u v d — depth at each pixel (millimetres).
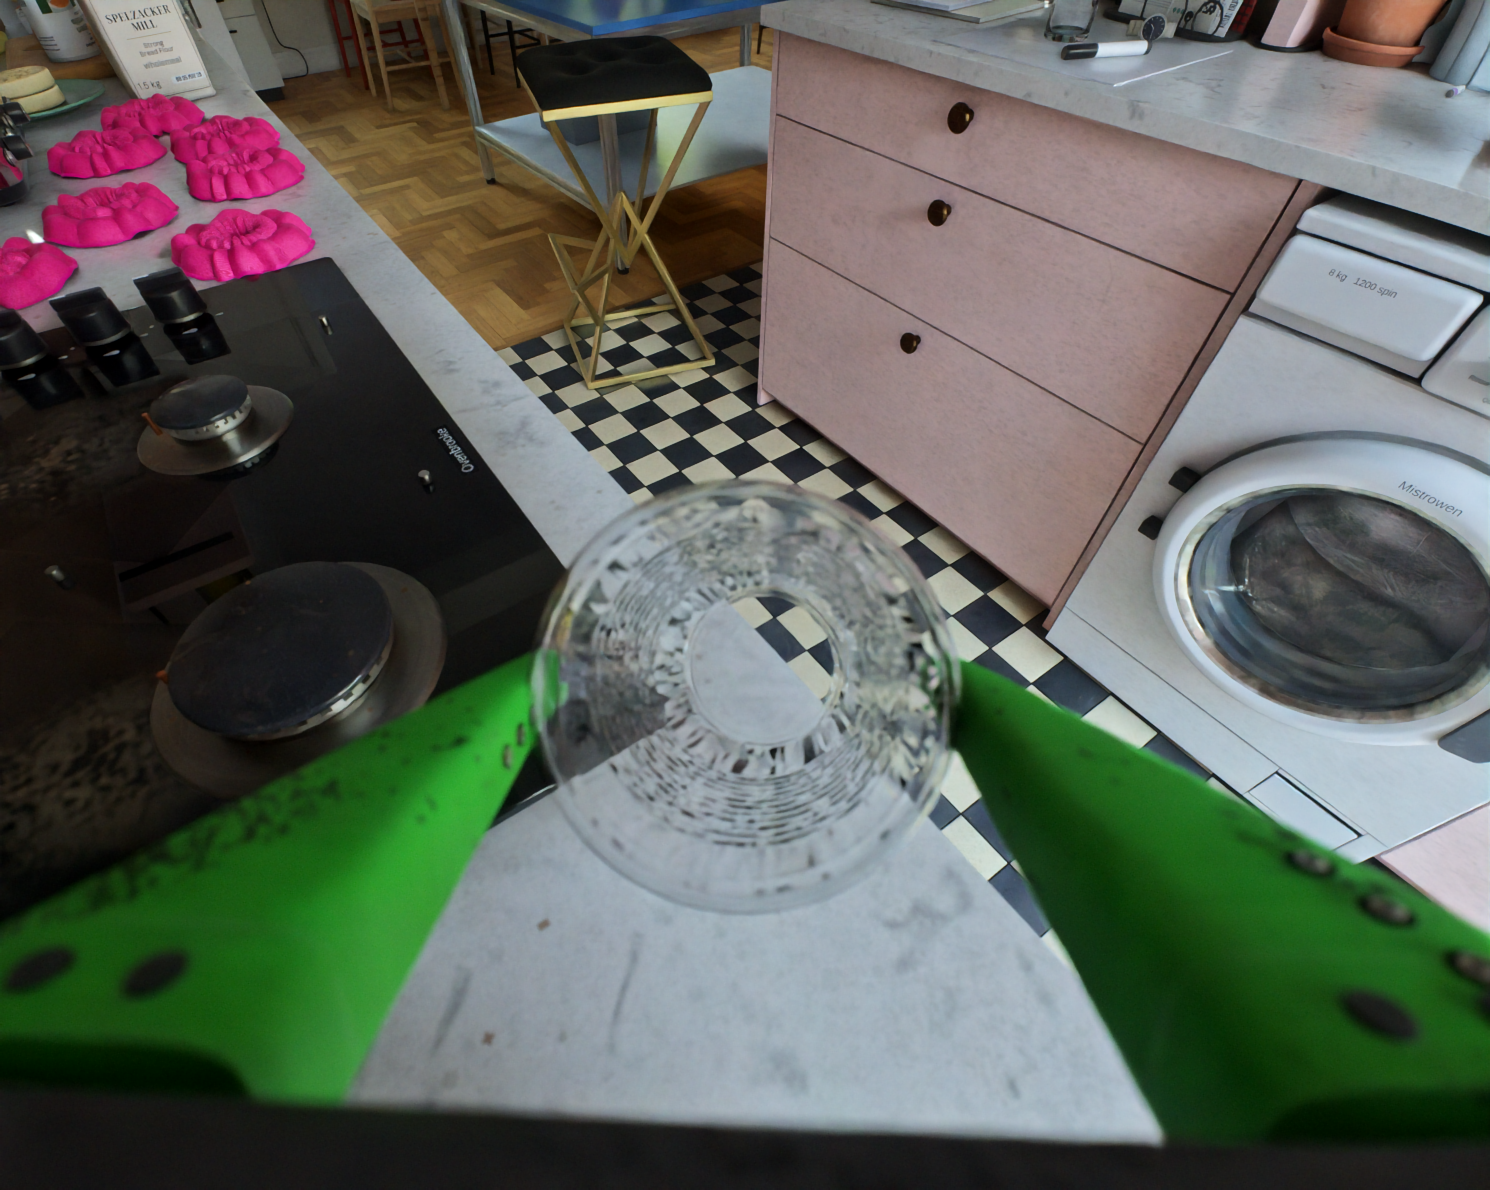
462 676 324
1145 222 961
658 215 2902
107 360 512
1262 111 856
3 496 414
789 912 262
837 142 1343
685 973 249
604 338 2265
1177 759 1271
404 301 578
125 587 364
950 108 1121
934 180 1205
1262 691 1043
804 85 1346
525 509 409
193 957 60
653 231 2799
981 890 265
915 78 1148
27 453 441
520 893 268
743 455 1861
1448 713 853
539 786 288
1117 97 905
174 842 77
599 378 2113
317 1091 62
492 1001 244
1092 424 1167
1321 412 862
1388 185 735
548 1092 226
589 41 1713
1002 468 1372
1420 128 810
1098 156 973
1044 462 1282
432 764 95
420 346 531
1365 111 851
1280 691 1030
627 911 263
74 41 1050
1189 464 1025
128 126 860
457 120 3803
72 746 303
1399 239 736
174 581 366
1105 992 72
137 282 518
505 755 113
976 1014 239
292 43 4366
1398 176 725
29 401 479
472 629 342
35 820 281
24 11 1013
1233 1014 56
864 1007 241
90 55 1072
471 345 530
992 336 1252
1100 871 75
